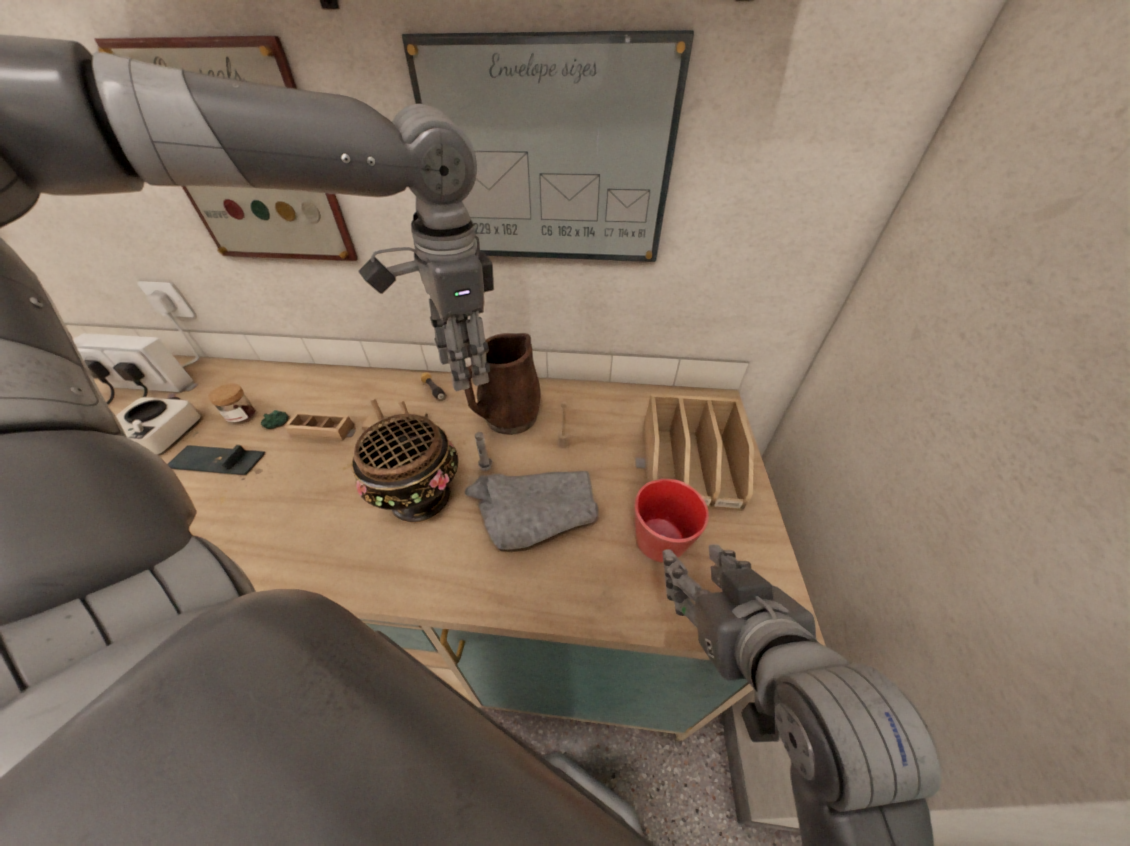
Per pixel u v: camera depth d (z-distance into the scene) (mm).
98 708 89
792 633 309
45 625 140
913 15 498
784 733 257
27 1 583
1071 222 396
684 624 552
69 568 147
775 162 618
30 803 76
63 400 183
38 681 131
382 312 887
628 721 1057
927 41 512
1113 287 360
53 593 143
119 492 170
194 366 1004
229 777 79
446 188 352
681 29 529
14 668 131
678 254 730
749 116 583
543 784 89
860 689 239
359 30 565
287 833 73
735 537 648
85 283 921
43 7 585
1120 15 369
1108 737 342
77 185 257
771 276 739
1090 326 375
